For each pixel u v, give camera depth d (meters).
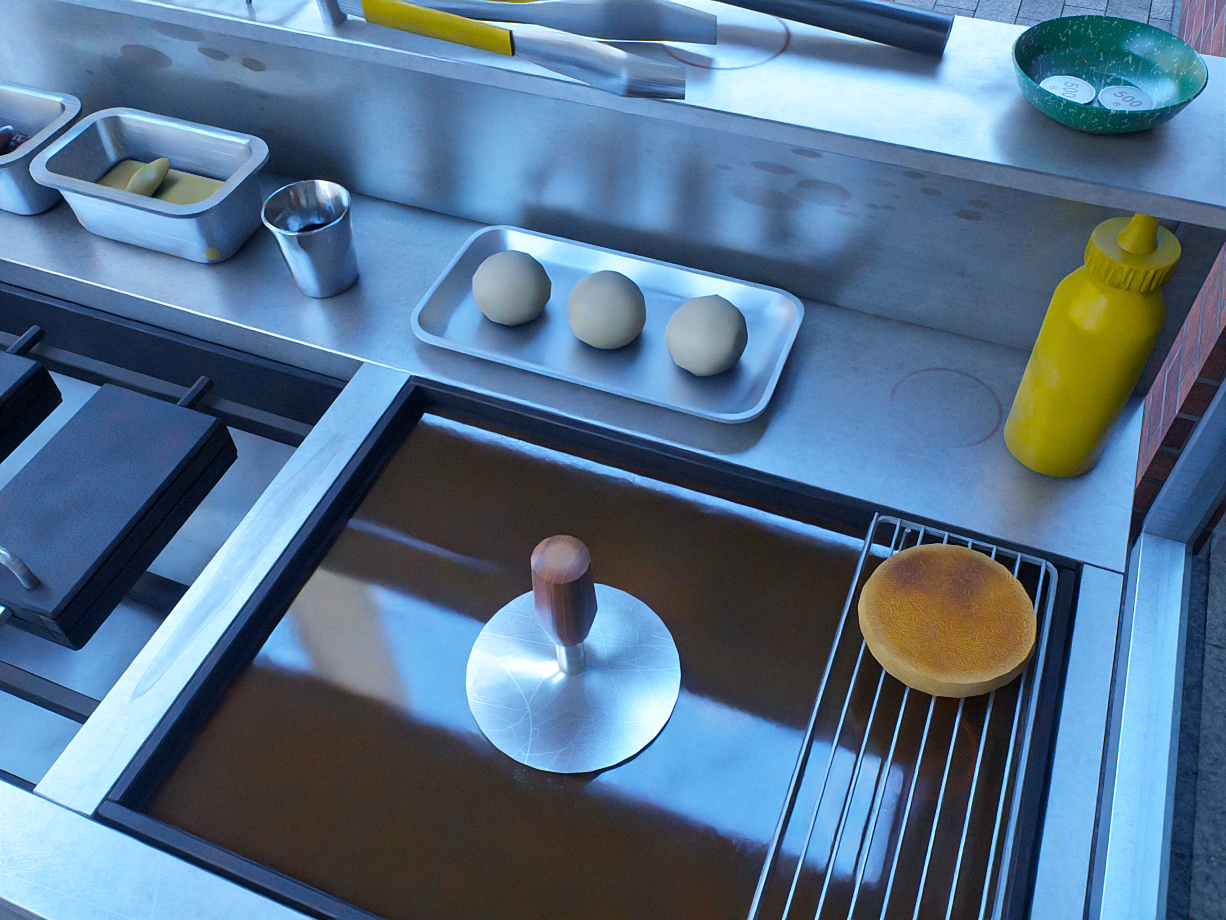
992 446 0.712
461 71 0.588
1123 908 1.238
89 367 0.806
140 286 0.845
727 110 0.544
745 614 0.647
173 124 0.875
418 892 0.547
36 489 0.690
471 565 0.677
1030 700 0.570
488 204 0.866
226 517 0.830
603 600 0.652
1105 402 0.637
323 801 0.579
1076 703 0.591
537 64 0.570
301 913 0.531
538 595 0.545
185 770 0.593
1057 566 0.646
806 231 0.767
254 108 0.888
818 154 0.718
